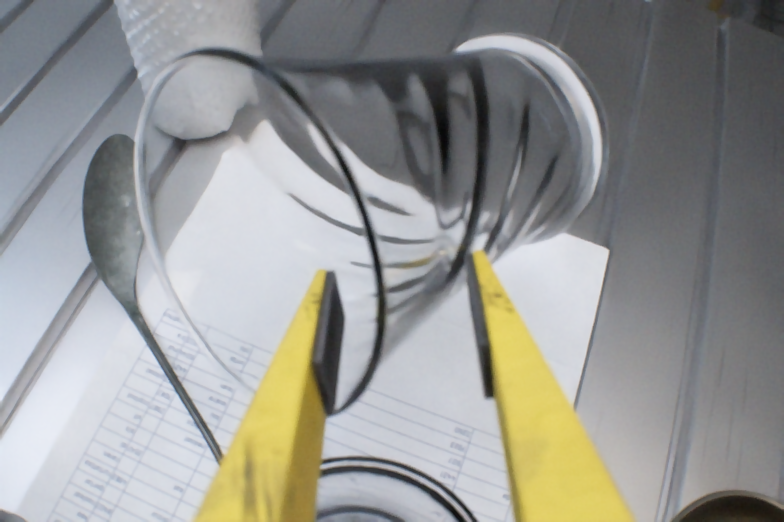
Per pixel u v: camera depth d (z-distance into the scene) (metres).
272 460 0.094
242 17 0.301
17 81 0.371
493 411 0.285
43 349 0.292
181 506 0.256
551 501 0.080
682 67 0.412
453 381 0.291
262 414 0.104
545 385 0.099
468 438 0.278
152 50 0.297
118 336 0.292
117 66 0.380
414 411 0.283
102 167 0.305
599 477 0.082
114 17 0.404
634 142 0.373
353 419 0.280
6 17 0.403
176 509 0.255
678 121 0.385
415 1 0.426
